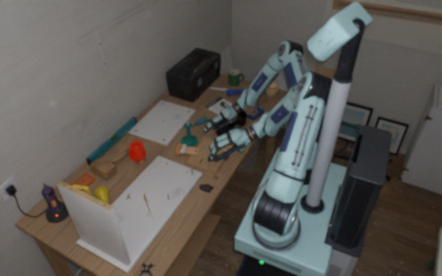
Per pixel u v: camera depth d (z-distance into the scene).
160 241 1.562
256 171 2.904
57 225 1.632
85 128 1.904
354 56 0.944
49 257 1.798
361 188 1.050
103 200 1.692
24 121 1.556
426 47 2.465
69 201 1.358
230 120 1.906
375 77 2.790
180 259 1.974
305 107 1.101
